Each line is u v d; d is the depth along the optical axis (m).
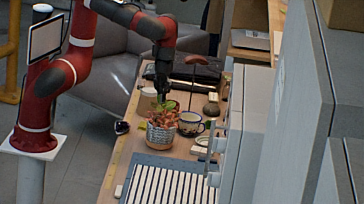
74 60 3.790
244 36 4.778
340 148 1.066
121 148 3.675
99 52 5.754
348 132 1.206
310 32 1.462
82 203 5.022
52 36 3.732
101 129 5.925
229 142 2.195
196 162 3.637
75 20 3.782
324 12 1.524
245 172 2.222
